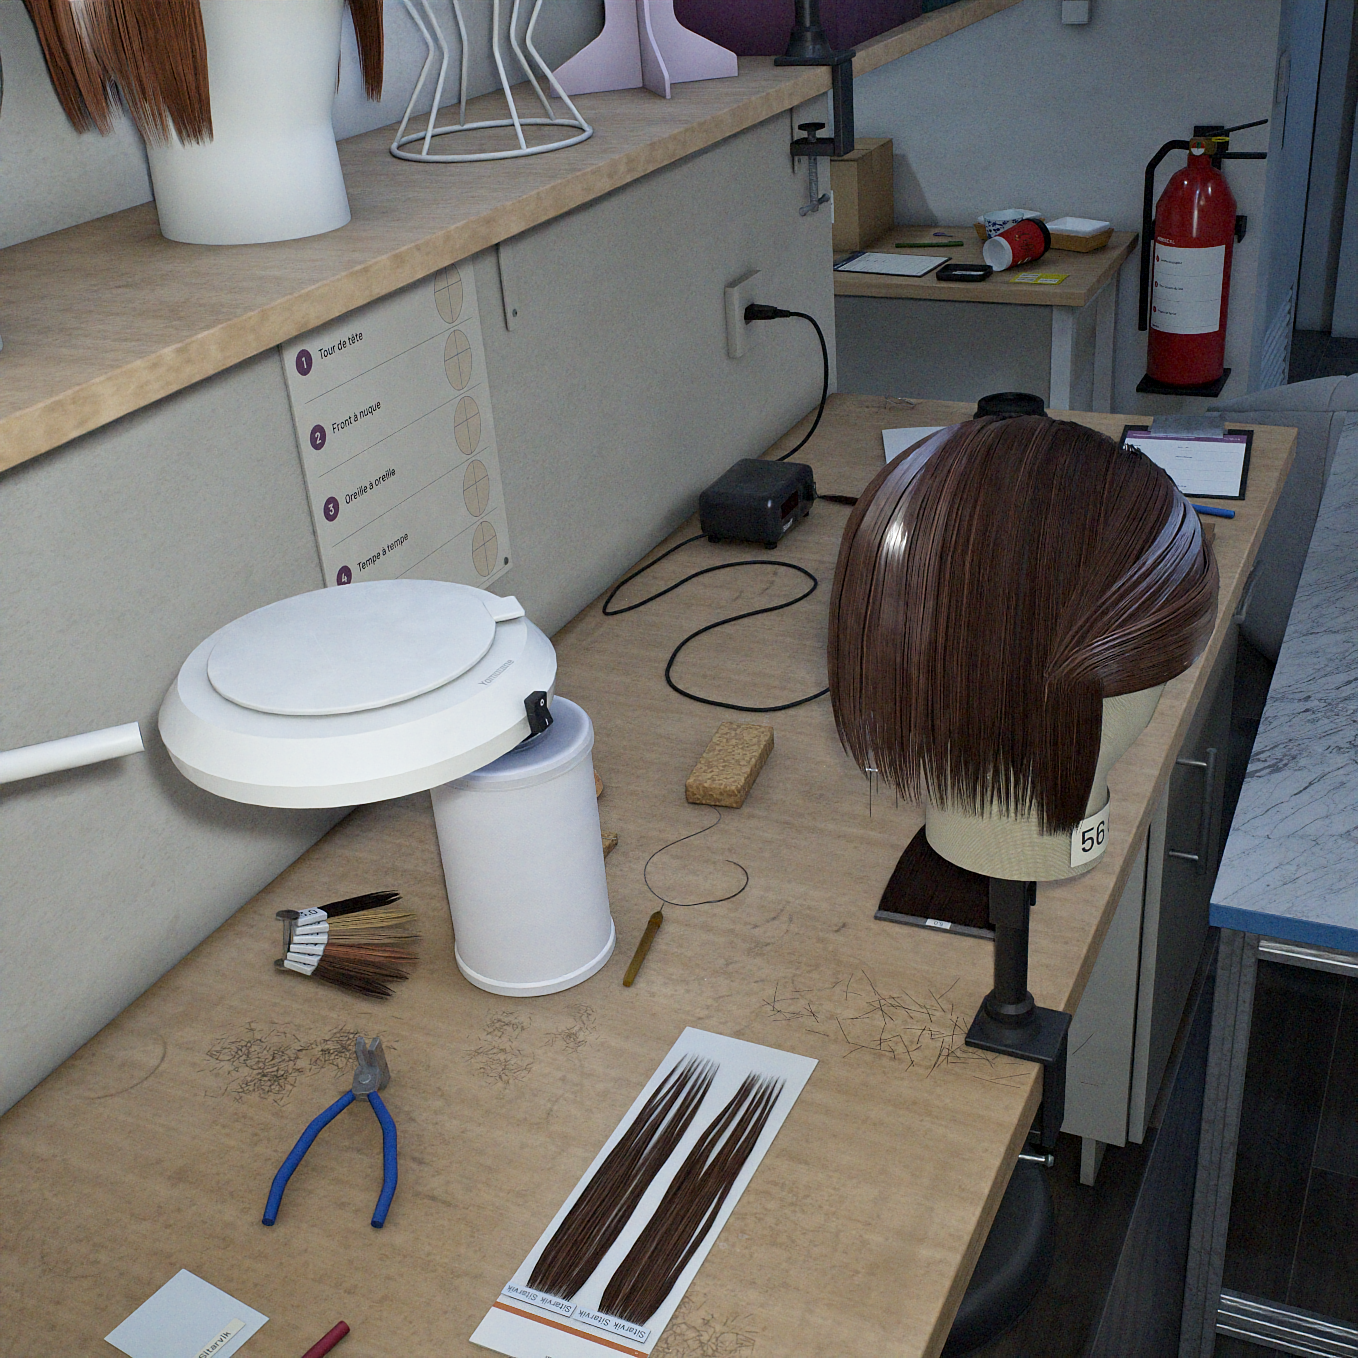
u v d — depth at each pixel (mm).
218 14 906
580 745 1141
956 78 3540
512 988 1195
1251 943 1509
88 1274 993
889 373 3920
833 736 1502
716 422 2040
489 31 1475
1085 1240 2102
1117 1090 2068
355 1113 1102
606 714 1571
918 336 3845
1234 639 2244
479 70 1470
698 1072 1111
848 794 1412
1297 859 1545
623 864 1342
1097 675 889
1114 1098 2075
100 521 1135
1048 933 1220
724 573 1843
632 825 1394
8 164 1023
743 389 2101
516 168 1136
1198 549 913
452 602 779
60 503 1100
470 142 1247
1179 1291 2020
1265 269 3570
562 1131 1072
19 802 1105
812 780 1437
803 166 2176
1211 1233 1696
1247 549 1799
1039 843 998
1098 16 3361
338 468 1361
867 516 949
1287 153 3924
